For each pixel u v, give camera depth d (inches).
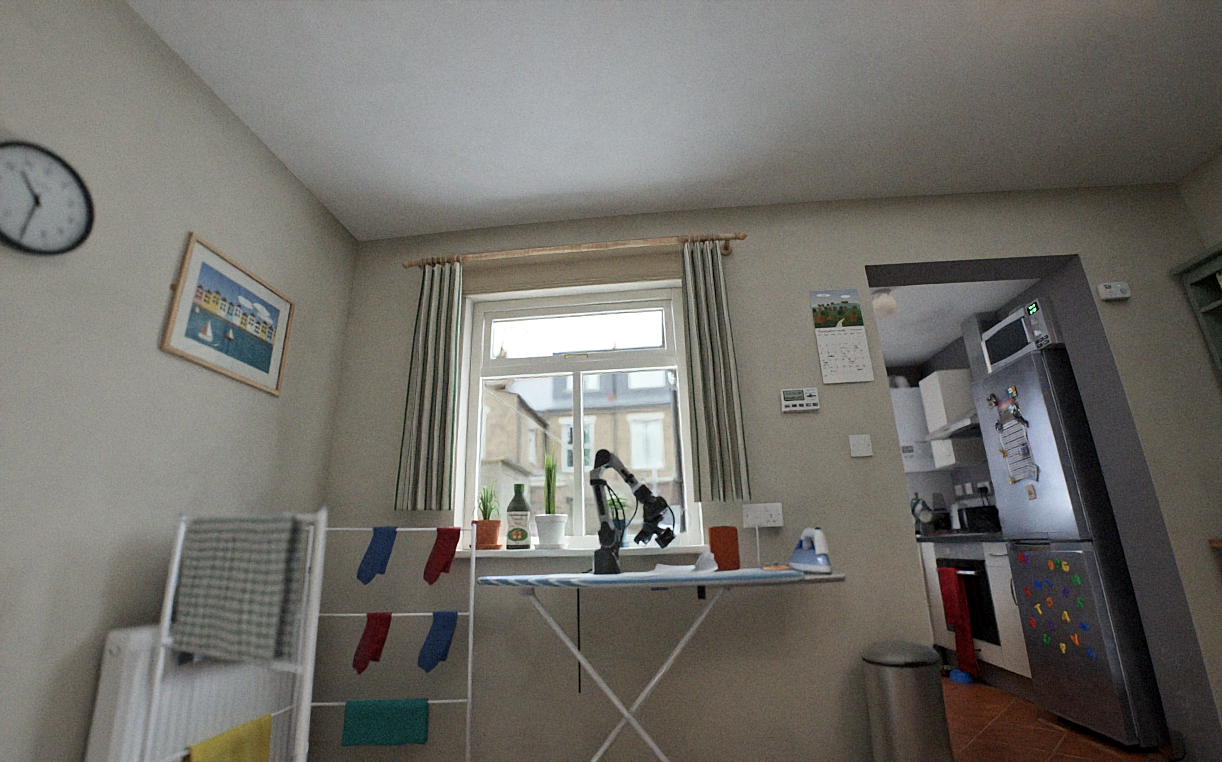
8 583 40.43
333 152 77.81
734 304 88.61
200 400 62.11
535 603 68.11
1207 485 71.19
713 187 89.07
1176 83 65.82
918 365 185.14
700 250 88.51
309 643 39.34
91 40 49.29
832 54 63.34
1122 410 77.42
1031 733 86.83
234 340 67.96
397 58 62.68
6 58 41.77
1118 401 78.10
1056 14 57.04
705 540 77.83
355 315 96.54
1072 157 80.65
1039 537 93.82
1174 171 83.37
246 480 68.92
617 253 92.33
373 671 77.25
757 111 72.61
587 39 61.27
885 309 124.75
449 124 73.70
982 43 61.17
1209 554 68.48
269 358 74.64
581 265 92.11
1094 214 86.09
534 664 75.20
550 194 90.07
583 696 73.16
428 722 74.24
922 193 90.43
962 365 158.34
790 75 66.56
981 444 145.18
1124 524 77.63
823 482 78.32
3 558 40.24
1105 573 81.94
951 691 114.47
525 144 78.24
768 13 58.10
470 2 56.17
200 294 62.57
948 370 152.67
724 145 79.24
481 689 74.90
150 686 48.69
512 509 82.28
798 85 68.12
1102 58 62.54
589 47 62.36
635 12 57.98
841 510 76.80
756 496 78.88
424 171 83.10
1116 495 79.06
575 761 70.65
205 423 62.66
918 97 69.68
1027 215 87.47
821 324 85.45
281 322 77.65
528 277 92.55
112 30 51.52
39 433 43.77
